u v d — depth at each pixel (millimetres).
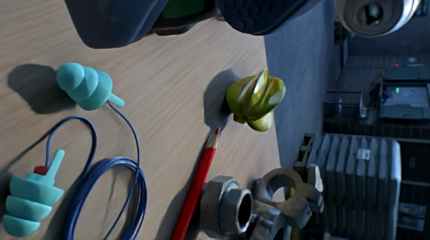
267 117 470
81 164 249
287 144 4022
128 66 289
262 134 616
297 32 4177
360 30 167
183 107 371
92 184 246
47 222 226
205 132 419
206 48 410
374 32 165
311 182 558
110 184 277
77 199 240
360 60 8416
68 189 240
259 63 582
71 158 241
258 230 491
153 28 302
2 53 194
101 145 266
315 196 532
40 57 216
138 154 290
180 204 376
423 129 5563
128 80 290
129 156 296
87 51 249
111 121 274
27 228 188
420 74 6937
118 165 284
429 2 7422
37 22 213
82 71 216
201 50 400
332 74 7006
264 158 633
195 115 395
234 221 367
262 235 484
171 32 301
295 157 4424
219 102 450
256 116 436
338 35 7217
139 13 67
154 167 329
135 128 301
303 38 4484
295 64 4169
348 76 7774
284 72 3744
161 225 345
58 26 226
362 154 4231
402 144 5864
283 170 579
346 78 7706
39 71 215
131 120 296
